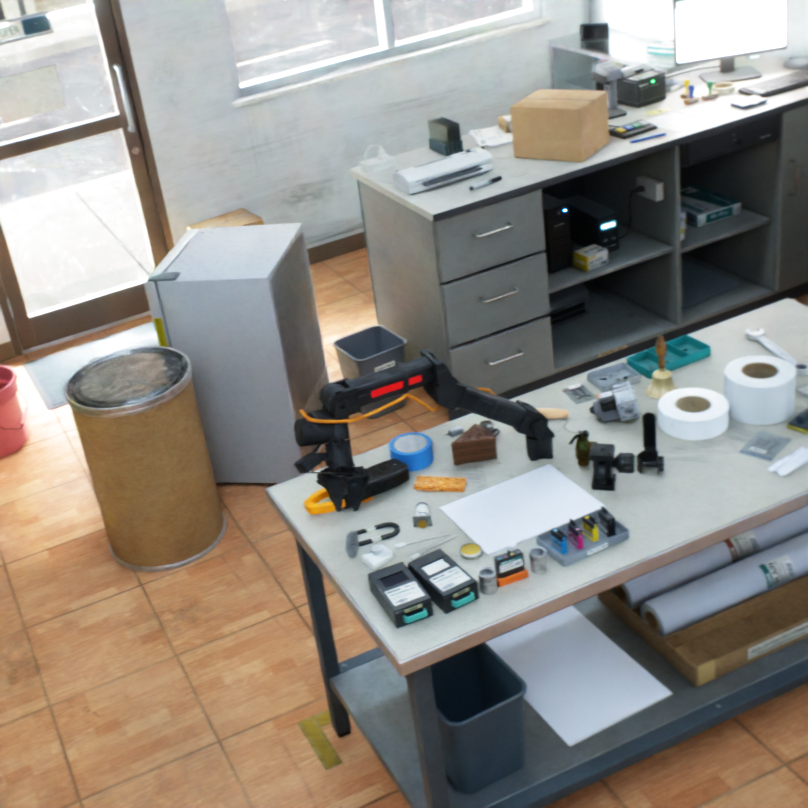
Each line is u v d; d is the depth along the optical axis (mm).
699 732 2725
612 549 2428
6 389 4723
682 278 4978
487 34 5979
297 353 4184
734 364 2798
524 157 4356
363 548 2571
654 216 4586
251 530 4072
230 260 4066
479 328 4280
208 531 3983
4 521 4390
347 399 2513
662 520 2486
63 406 5145
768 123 4424
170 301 4026
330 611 3618
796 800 2746
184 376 3774
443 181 4236
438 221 4046
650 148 4254
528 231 4202
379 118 5956
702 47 4766
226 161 5733
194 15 5410
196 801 3037
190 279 3973
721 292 4855
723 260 5019
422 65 5936
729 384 2753
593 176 4893
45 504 4448
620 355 4666
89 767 3206
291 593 3728
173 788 3089
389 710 2911
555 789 2617
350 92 5843
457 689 2790
